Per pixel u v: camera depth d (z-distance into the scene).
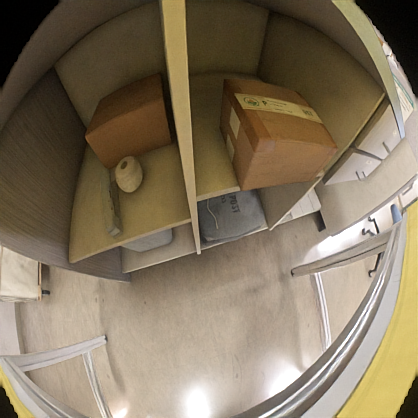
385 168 0.240
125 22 0.162
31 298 0.430
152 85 0.301
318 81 0.209
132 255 0.708
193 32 0.281
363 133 0.149
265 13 0.201
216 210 0.709
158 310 0.733
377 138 0.136
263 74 0.423
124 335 0.679
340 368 0.059
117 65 0.286
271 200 0.678
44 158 0.195
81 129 0.383
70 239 0.325
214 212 0.704
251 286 0.781
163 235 0.584
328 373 0.072
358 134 0.170
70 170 0.338
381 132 0.112
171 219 0.348
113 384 0.575
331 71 0.151
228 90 0.215
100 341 0.594
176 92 0.104
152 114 0.304
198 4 0.184
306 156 0.209
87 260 0.413
